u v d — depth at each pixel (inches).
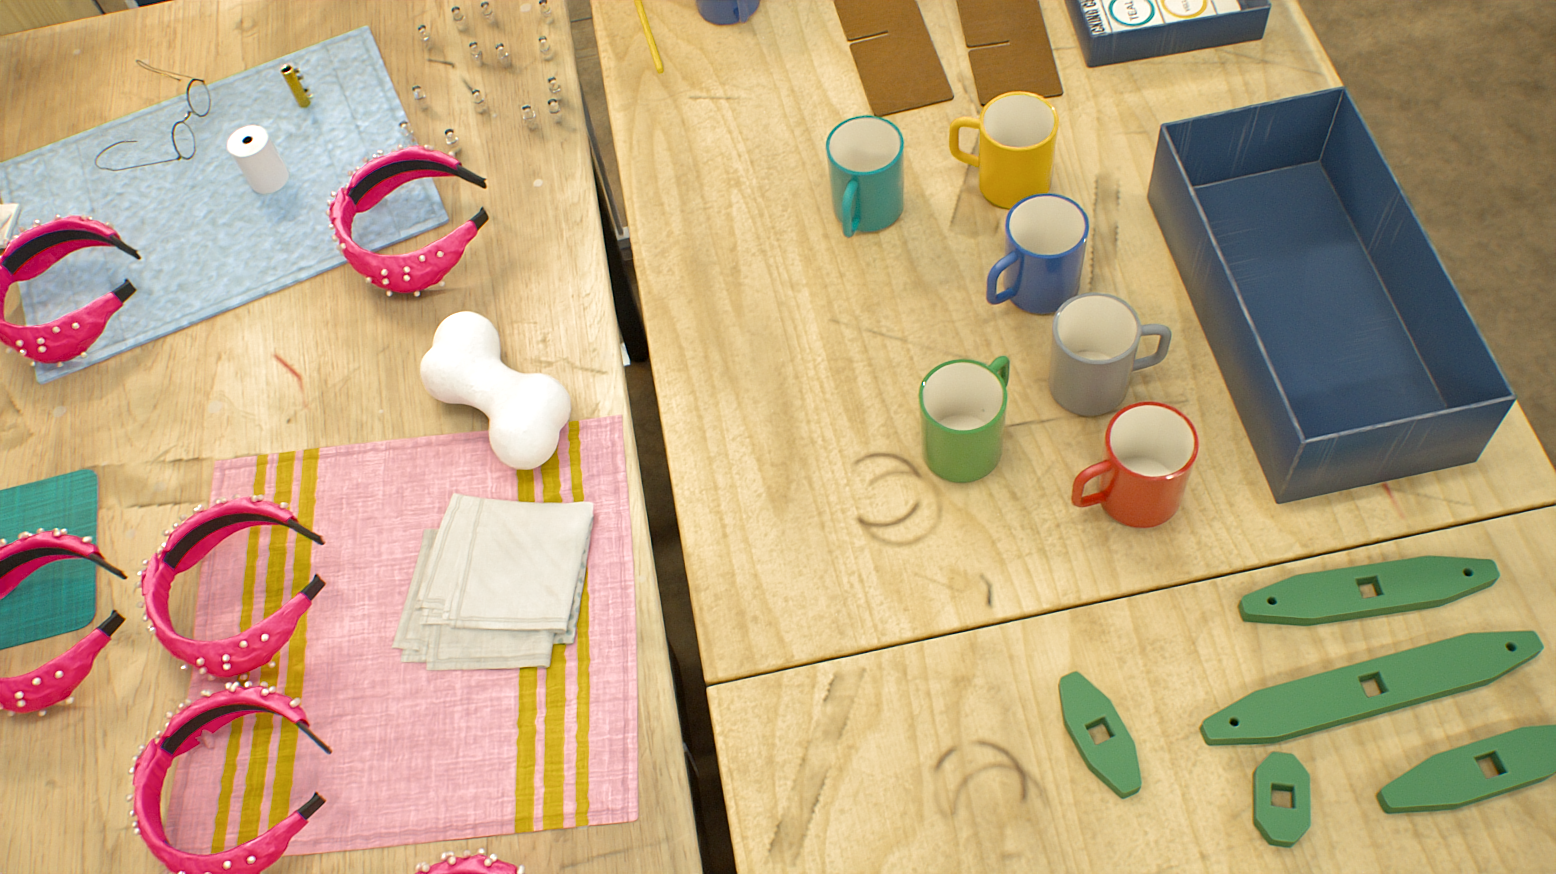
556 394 49.47
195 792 45.36
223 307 55.32
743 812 45.00
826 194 57.61
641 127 60.46
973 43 60.91
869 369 53.09
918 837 44.08
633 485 49.67
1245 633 46.45
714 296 55.51
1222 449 49.97
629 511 49.10
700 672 79.73
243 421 52.65
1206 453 49.95
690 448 52.07
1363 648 45.81
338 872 43.64
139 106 61.75
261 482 51.15
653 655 46.32
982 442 47.89
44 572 50.06
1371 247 52.97
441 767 45.00
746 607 48.61
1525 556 46.89
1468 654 44.74
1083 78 59.50
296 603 46.28
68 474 52.10
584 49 105.95
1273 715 44.34
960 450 48.13
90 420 53.34
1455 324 48.00
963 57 60.76
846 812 44.69
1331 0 101.31
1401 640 45.83
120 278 56.58
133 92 62.24
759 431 52.16
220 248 56.89
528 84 60.19
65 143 60.78
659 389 53.53
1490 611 46.04
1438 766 43.06
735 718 46.62
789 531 49.94
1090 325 50.98
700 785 76.41
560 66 60.56
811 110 60.03
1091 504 48.27
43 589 49.71
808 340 54.03
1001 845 43.71
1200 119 52.52
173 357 54.50
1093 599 47.65
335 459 51.35
